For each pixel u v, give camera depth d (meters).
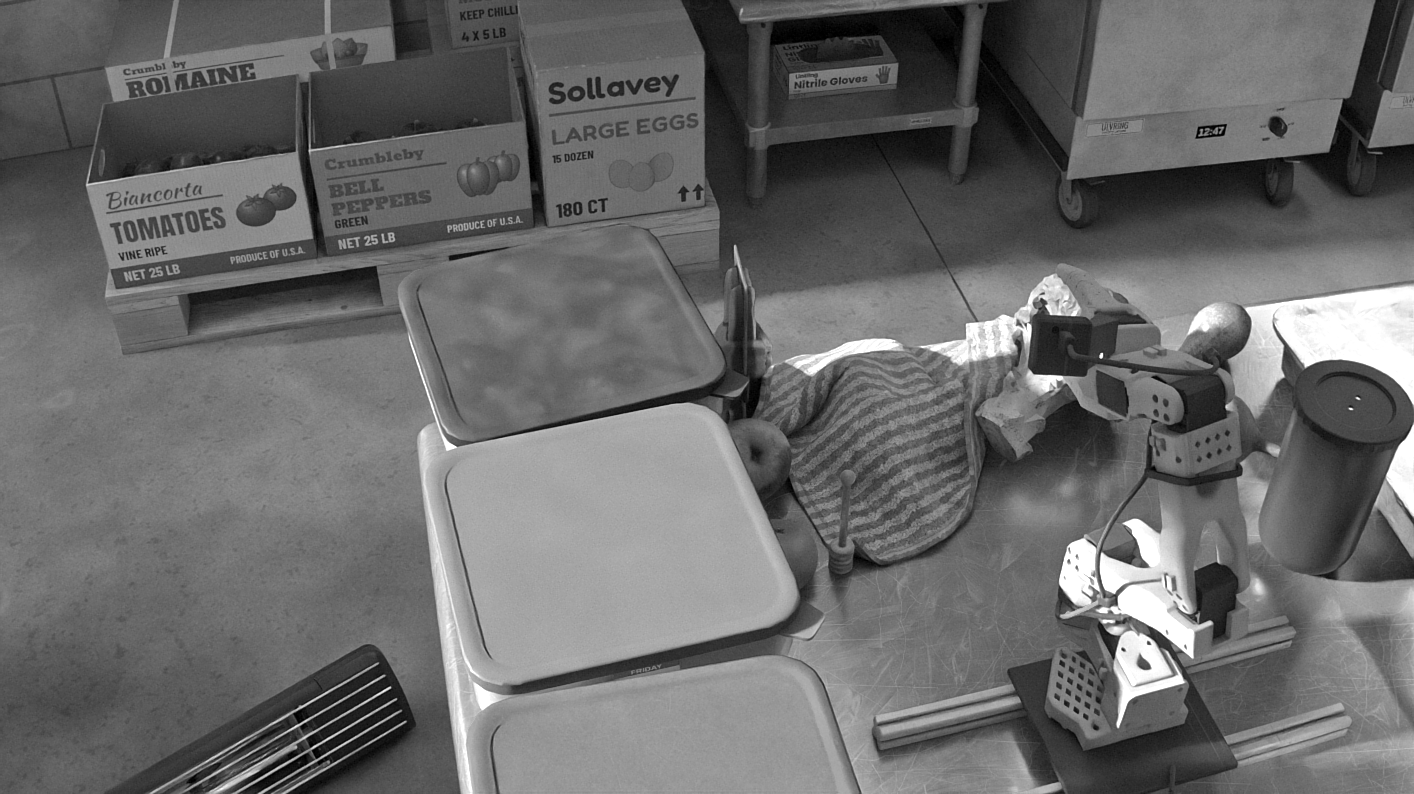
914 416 1.328
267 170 2.688
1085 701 1.104
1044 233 3.150
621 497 1.063
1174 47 2.821
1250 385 1.438
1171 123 2.975
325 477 2.602
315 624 2.354
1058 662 1.132
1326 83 2.958
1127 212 3.213
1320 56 2.908
